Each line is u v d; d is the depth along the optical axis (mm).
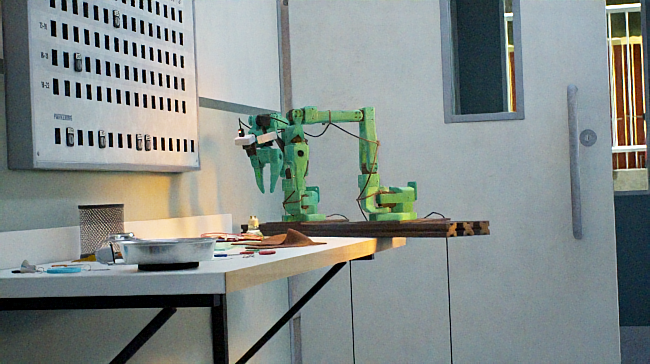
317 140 3629
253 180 3343
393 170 3566
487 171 3490
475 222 2604
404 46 3555
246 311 3239
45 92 2094
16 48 2043
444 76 3520
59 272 1816
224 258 2047
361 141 2725
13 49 2044
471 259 3504
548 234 3444
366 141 2692
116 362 1859
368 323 3589
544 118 3445
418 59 3544
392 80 3565
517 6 3461
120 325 2461
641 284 5712
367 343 3590
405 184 3556
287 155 2654
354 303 3600
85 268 1930
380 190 2695
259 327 3342
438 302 3531
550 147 3441
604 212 3401
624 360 5731
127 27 2443
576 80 3420
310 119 2659
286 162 2680
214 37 3083
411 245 3552
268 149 2782
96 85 2292
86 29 2261
